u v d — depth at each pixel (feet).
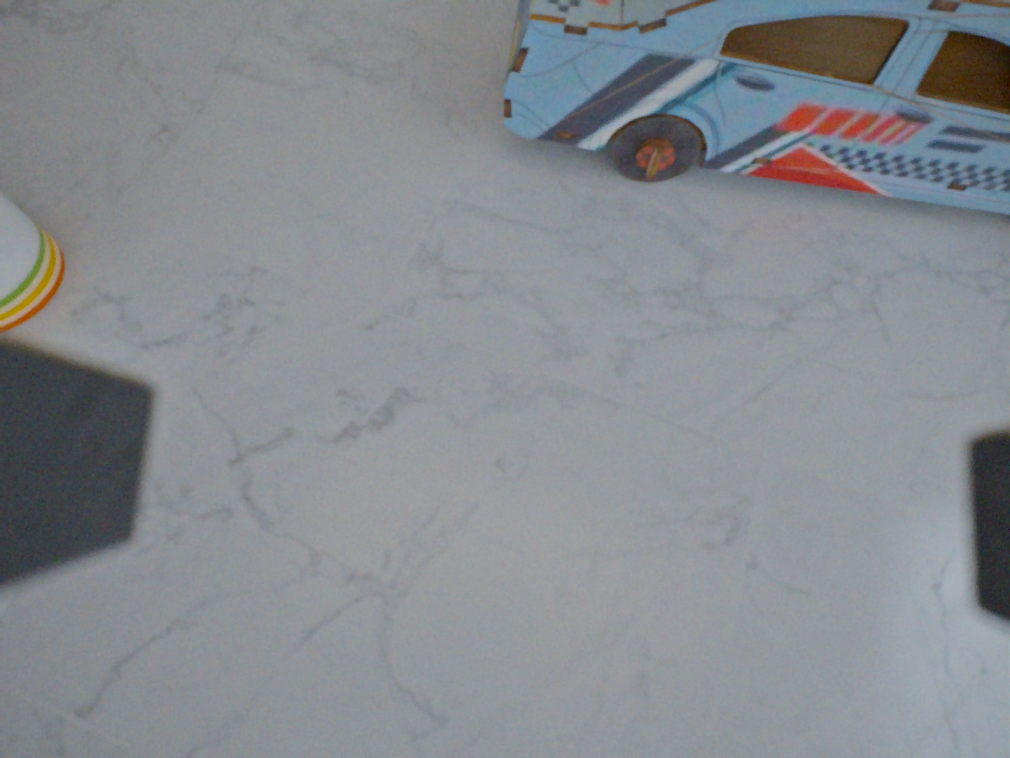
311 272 0.732
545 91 0.702
